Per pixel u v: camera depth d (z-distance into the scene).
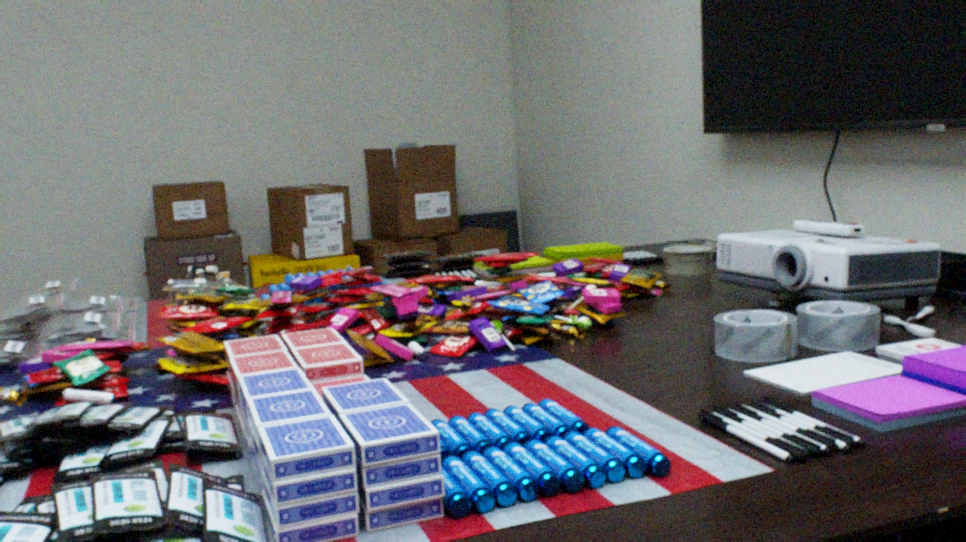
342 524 0.734
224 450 0.930
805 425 0.923
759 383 1.095
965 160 1.651
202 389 1.211
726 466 0.841
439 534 0.735
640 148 2.738
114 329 1.405
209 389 1.208
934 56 1.596
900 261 1.404
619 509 0.764
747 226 2.282
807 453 0.848
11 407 1.178
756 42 2.050
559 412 0.965
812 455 0.858
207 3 3.193
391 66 3.443
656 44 2.592
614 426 0.910
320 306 1.533
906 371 1.027
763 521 0.726
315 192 2.907
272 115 3.316
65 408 1.020
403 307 1.354
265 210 3.350
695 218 2.499
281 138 3.337
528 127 3.525
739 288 1.693
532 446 0.870
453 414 1.042
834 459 0.845
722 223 2.382
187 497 0.770
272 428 0.786
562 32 3.155
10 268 3.085
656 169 2.665
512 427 0.924
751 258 1.526
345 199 2.963
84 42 3.076
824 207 2.012
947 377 0.974
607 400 1.060
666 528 0.724
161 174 3.212
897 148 1.798
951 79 1.567
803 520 0.724
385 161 3.214
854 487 0.781
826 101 1.860
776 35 1.983
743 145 2.263
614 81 2.845
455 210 3.294
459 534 0.733
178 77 3.191
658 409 1.019
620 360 1.236
